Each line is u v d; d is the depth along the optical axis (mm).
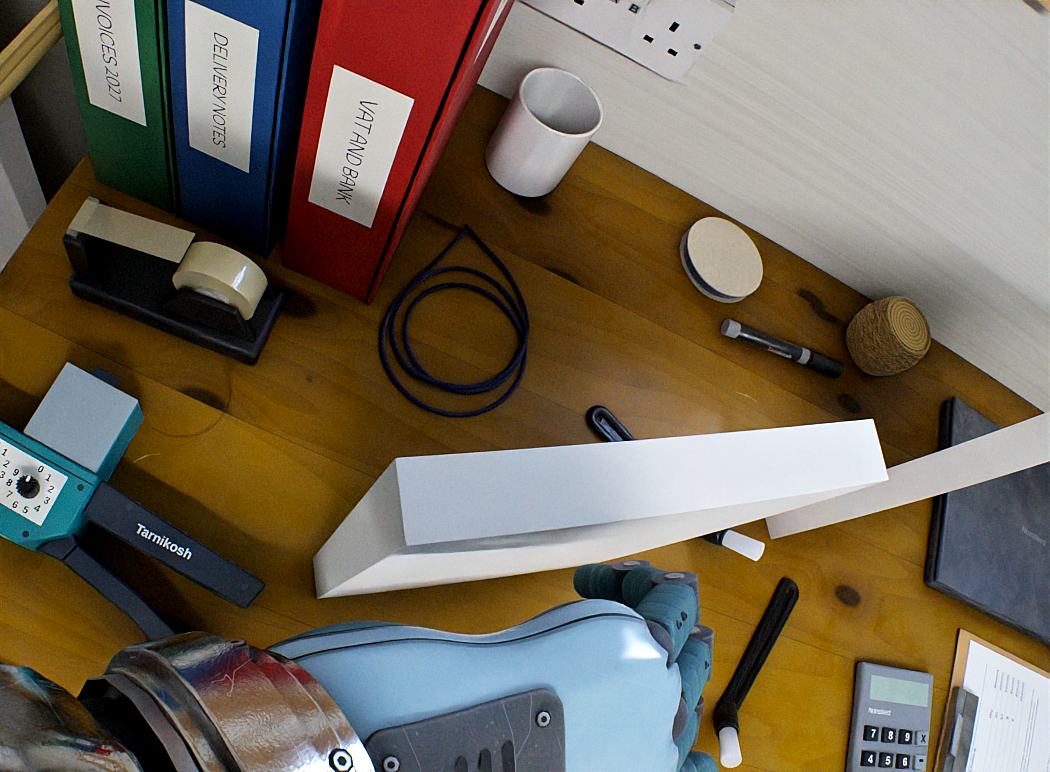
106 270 487
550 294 636
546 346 616
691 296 691
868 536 668
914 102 560
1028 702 671
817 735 576
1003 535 712
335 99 378
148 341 503
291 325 546
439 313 593
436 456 237
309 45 384
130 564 449
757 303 718
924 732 596
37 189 821
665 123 676
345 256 519
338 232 493
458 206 635
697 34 540
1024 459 399
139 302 489
